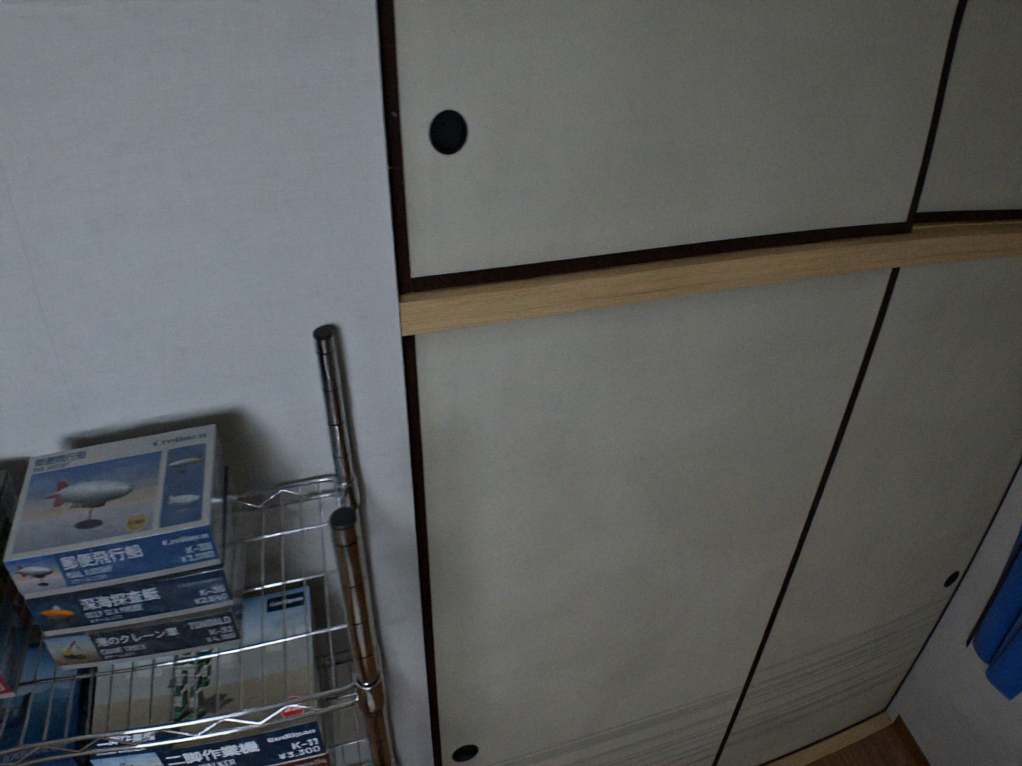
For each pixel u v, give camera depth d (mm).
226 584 708
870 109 947
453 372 982
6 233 678
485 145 819
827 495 1483
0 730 646
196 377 844
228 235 763
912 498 1609
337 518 601
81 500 680
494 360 992
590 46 792
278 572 1058
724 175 939
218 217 749
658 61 825
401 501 1054
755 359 1149
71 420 821
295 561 1056
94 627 689
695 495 1299
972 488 1695
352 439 964
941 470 1587
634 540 1318
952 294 1260
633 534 1307
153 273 759
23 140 636
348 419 943
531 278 940
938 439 1510
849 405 1289
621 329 1030
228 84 680
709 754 1979
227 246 769
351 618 663
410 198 827
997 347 1403
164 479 709
